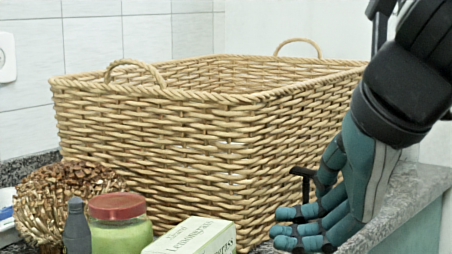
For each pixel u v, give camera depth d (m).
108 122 0.919
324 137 1.021
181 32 1.436
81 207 0.655
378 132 0.486
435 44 0.436
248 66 1.345
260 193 0.861
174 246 0.707
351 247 0.898
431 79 0.460
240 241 0.857
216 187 0.850
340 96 1.048
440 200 1.292
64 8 1.162
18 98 1.103
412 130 0.485
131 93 0.879
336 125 1.050
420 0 0.431
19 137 1.114
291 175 0.941
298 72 1.288
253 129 0.813
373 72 0.474
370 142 0.497
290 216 0.624
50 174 0.803
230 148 0.818
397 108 0.472
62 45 1.168
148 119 0.880
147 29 1.345
